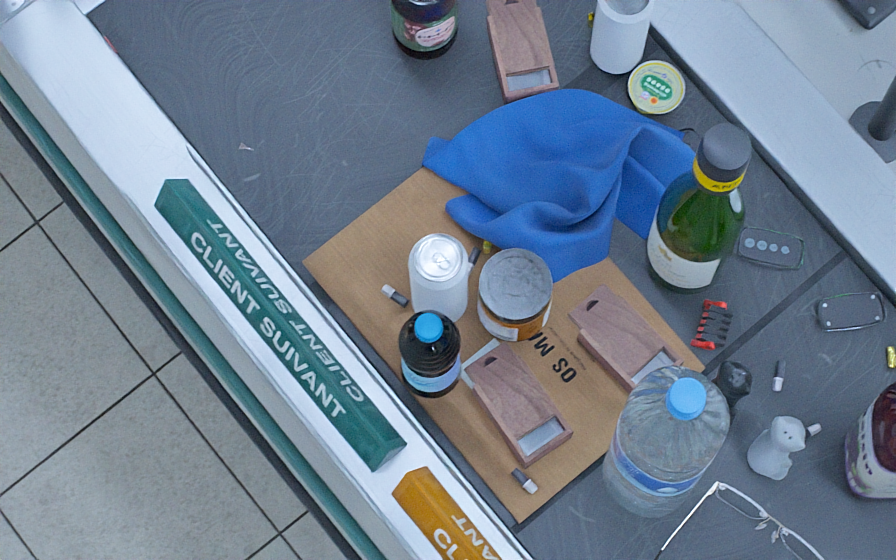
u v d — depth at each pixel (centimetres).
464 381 182.6
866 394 182.7
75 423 269.7
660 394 153.8
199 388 271.2
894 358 182.8
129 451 268.5
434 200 187.8
